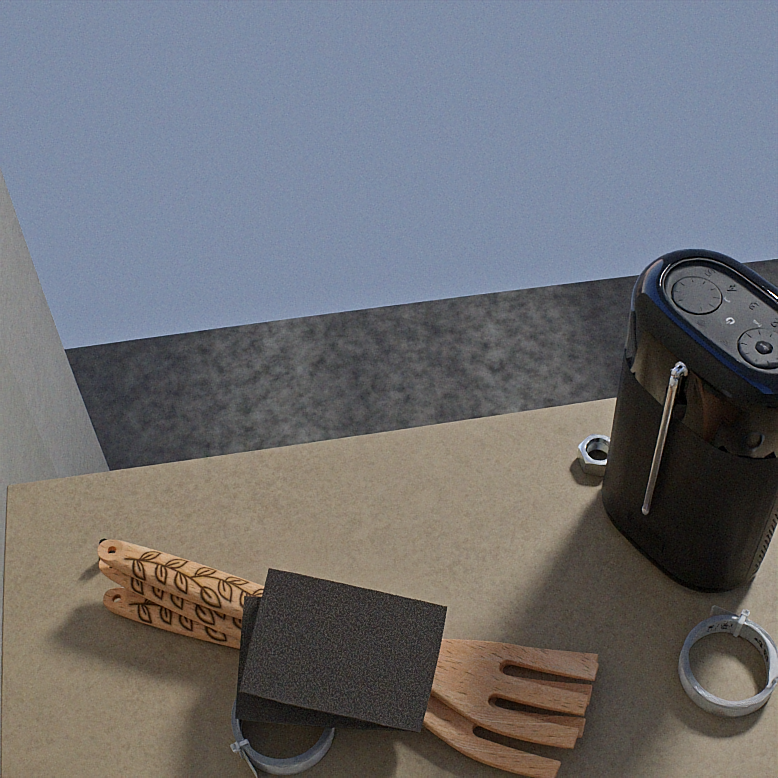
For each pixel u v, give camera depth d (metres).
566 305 1.983
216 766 0.669
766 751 0.657
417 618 0.644
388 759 0.668
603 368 1.896
